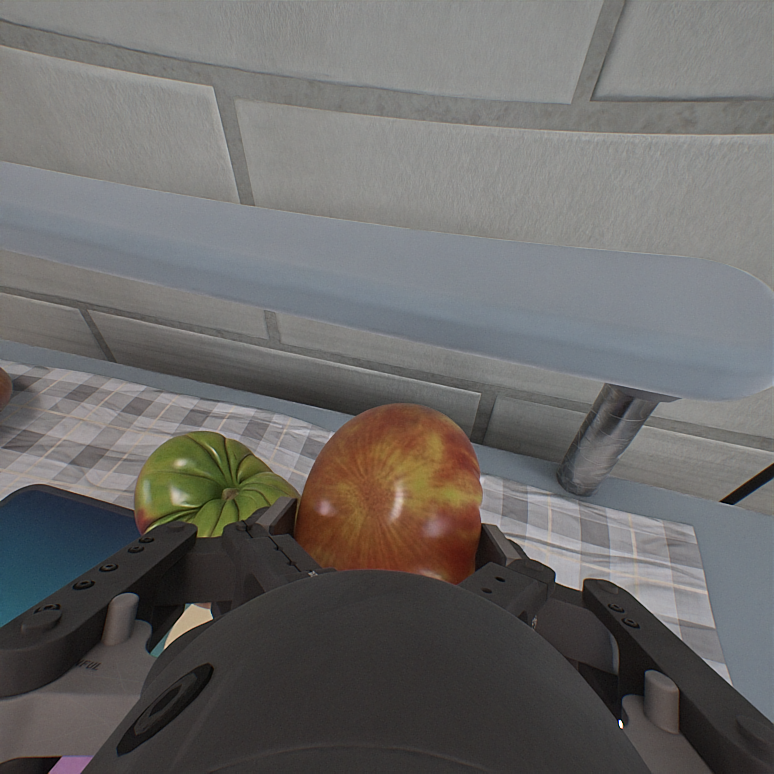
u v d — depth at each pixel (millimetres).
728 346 179
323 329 423
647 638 107
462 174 296
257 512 170
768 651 256
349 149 306
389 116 287
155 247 230
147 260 233
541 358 198
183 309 456
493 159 286
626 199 283
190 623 249
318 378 472
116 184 275
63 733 82
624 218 290
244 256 222
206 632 60
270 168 330
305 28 270
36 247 253
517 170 287
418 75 268
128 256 236
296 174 328
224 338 472
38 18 312
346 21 262
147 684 80
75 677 85
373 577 59
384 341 412
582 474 300
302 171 325
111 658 90
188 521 231
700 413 374
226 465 250
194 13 282
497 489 315
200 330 474
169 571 129
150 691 55
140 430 348
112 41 307
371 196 323
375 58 269
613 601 123
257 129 315
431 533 155
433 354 407
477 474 179
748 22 227
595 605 124
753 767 79
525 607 111
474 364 402
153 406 365
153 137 340
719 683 96
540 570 135
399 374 437
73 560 274
